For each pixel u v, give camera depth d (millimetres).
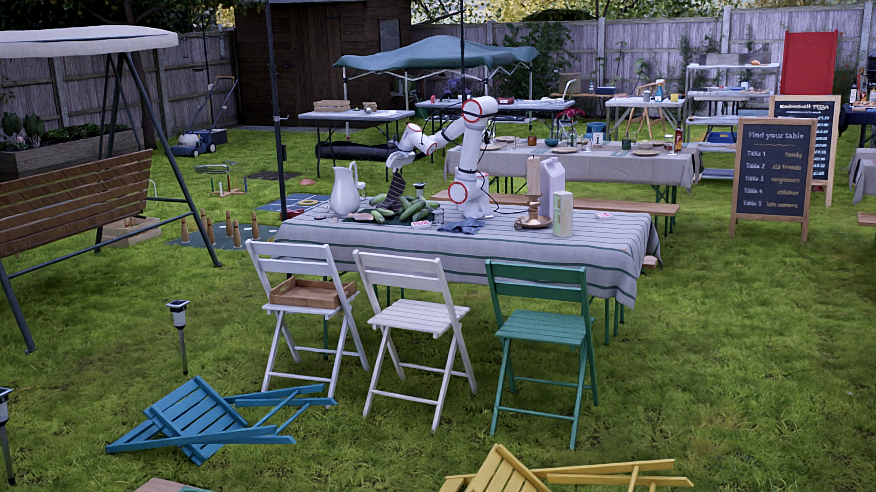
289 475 3466
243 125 14481
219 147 11995
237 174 9978
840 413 3851
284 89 14008
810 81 8098
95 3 11539
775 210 6560
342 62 11176
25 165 9356
